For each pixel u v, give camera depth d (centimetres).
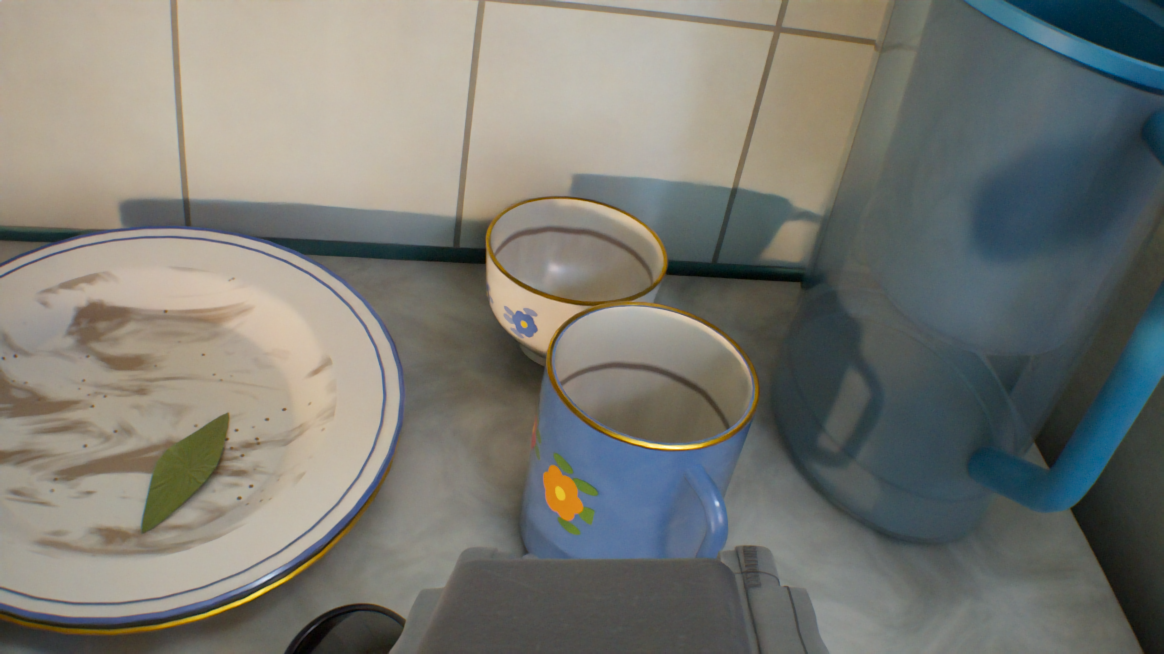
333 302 47.9
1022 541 46.4
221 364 45.9
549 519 39.1
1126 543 48.2
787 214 58.2
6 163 50.2
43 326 45.1
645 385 43.1
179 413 43.1
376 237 56.2
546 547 40.0
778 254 60.0
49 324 45.4
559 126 53.1
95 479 39.5
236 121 50.6
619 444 34.8
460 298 54.5
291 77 49.5
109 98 48.8
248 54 48.4
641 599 10.0
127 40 46.9
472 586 10.4
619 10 49.3
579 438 35.7
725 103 53.2
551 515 38.9
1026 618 42.7
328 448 41.0
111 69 47.8
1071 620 42.9
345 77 49.9
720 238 58.8
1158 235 47.3
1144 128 31.0
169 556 35.6
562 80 51.4
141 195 52.6
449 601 10.1
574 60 50.7
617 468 35.5
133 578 34.4
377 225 55.7
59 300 46.0
